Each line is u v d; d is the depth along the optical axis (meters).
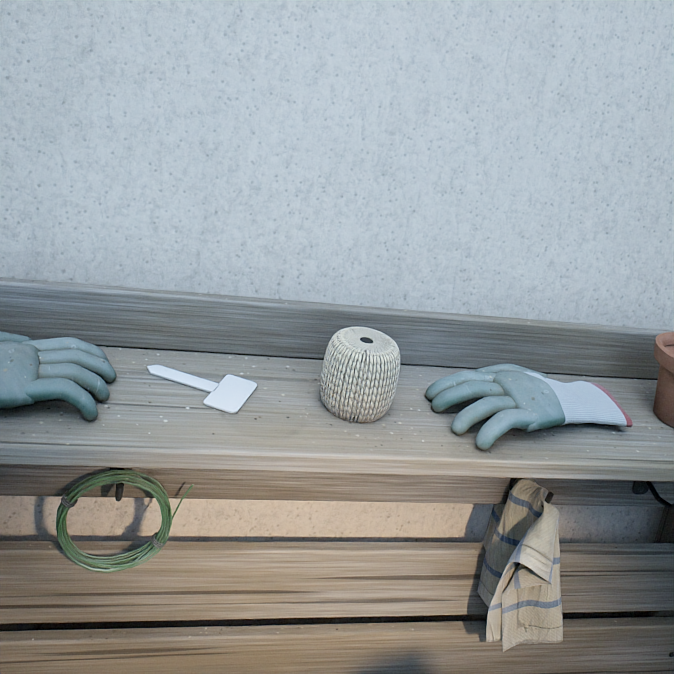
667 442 0.886
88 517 0.941
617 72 0.961
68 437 0.706
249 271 0.917
